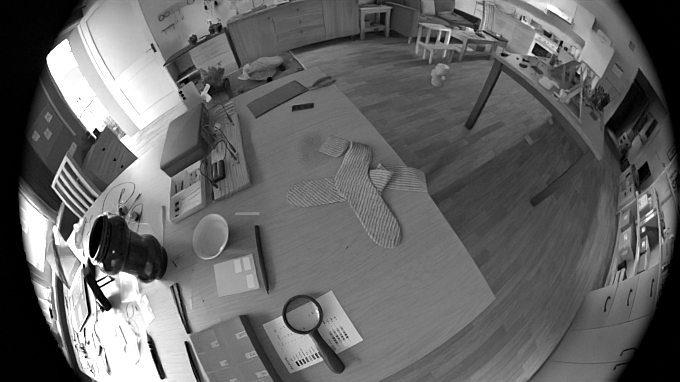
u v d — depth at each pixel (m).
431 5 2.260
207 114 0.545
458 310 0.283
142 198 0.425
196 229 0.342
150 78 1.504
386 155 0.454
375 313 0.295
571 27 1.118
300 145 0.480
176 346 0.234
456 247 0.342
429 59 2.115
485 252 1.018
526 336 0.695
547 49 1.899
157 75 1.549
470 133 1.502
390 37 2.659
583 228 0.971
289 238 0.366
